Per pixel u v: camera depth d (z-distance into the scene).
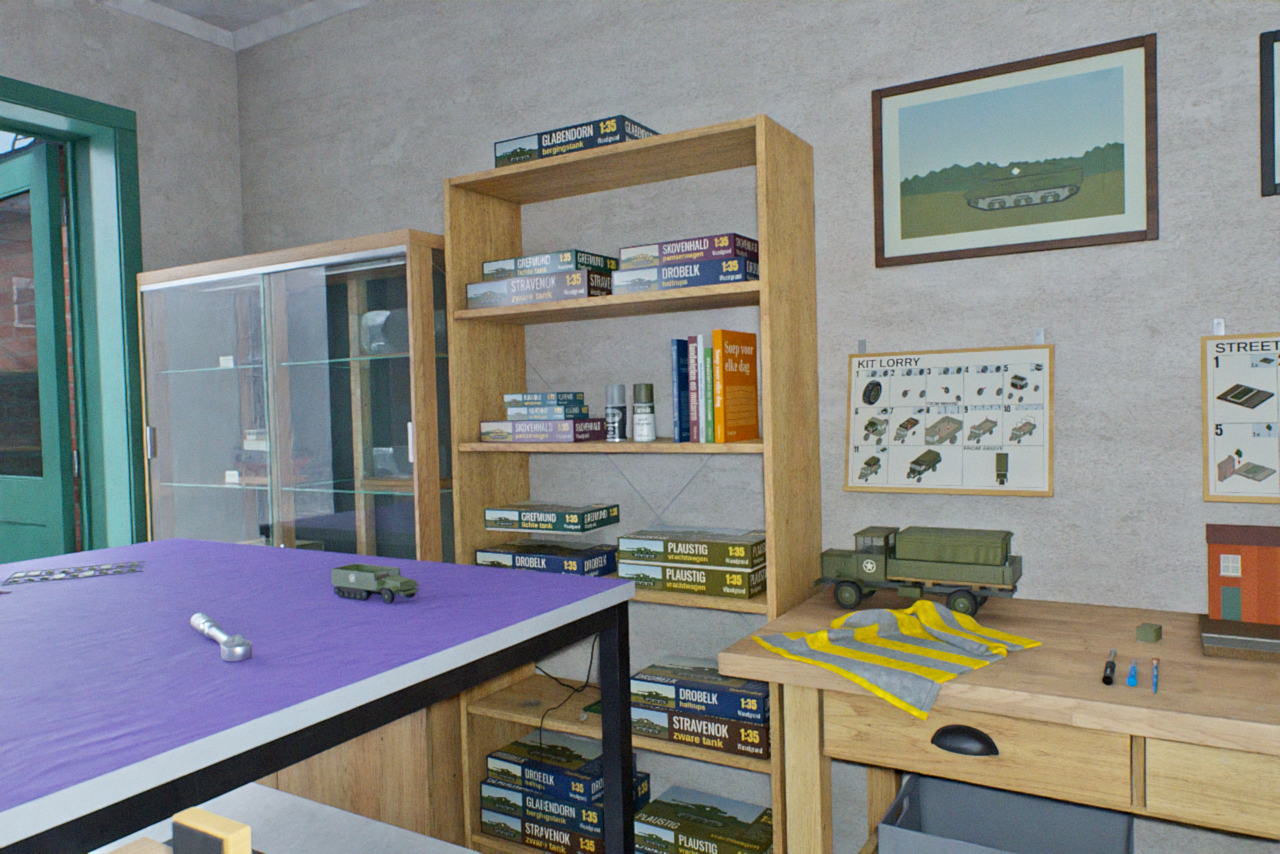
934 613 1.655
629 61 2.368
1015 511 1.921
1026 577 1.915
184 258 3.023
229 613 1.583
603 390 2.450
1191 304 1.743
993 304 1.928
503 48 2.581
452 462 2.322
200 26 3.048
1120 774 1.309
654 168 2.186
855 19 2.057
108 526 2.922
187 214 3.034
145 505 2.885
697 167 2.188
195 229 3.058
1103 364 1.825
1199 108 1.724
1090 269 1.830
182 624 1.510
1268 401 1.658
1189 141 1.734
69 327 3.839
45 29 2.654
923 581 1.776
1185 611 1.768
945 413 1.953
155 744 0.966
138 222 2.875
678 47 2.293
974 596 1.740
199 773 0.986
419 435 2.255
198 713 1.061
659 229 2.341
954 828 1.838
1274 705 1.240
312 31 2.989
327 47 2.955
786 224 1.948
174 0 2.882
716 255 1.960
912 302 2.016
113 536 2.909
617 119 2.050
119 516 2.886
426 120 2.744
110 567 2.077
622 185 2.349
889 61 2.022
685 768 2.363
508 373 2.494
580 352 2.484
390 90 2.817
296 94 3.042
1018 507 1.918
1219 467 1.683
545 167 2.148
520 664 1.474
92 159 2.888
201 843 0.558
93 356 2.929
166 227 2.970
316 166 3.004
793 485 1.968
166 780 0.943
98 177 2.874
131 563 2.119
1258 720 1.187
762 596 1.971
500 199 2.472
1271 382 1.660
